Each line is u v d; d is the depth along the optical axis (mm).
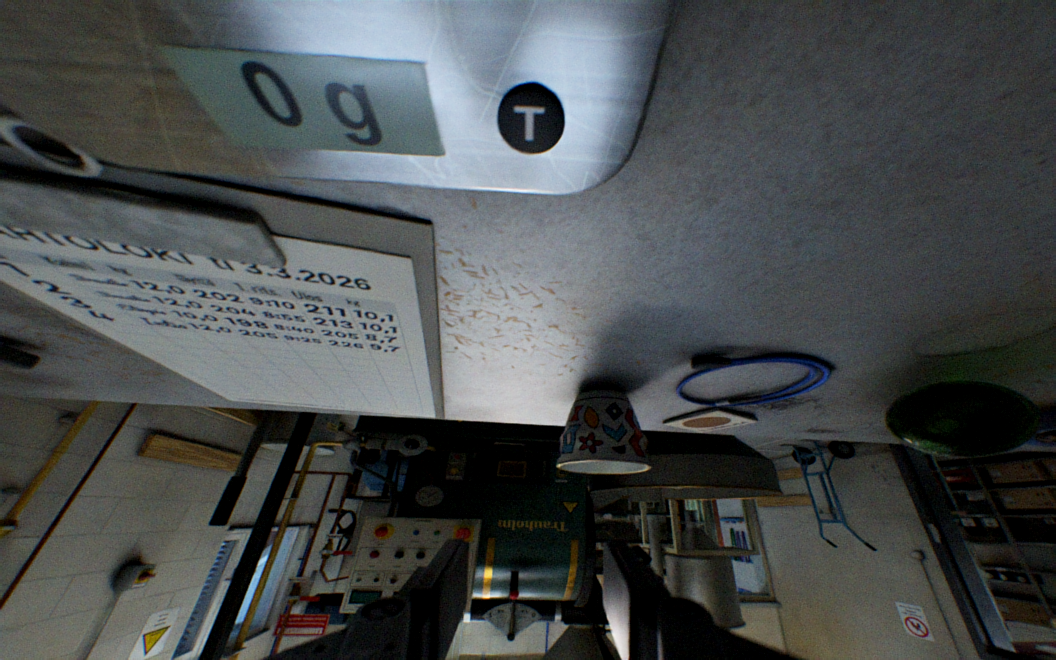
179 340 254
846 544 3544
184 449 1892
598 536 4417
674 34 90
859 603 3358
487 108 94
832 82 99
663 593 102
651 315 213
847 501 3580
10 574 1285
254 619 2829
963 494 4296
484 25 78
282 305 207
